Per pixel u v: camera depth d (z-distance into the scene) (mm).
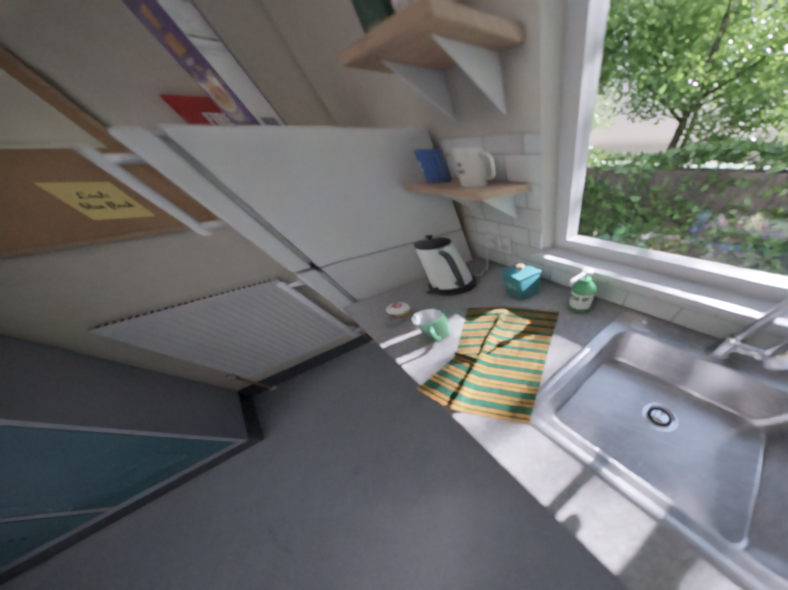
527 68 417
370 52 399
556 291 781
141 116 699
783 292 473
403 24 325
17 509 697
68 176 671
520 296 723
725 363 509
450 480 997
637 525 301
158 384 987
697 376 565
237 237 975
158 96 699
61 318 798
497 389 473
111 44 619
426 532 865
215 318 1038
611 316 661
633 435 530
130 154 392
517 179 602
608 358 715
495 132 549
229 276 1025
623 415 569
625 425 549
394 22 331
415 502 939
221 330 1079
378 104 731
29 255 701
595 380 655
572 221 693
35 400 665
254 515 920
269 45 777
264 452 1113
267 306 1148
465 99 535
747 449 499
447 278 727
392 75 615
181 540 866
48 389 707
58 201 681
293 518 909
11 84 565
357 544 844
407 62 452
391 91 658
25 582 791
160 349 976
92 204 718
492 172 531
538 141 496
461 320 666
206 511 935
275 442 1150
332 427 1204
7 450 623
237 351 1168
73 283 776
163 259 876
